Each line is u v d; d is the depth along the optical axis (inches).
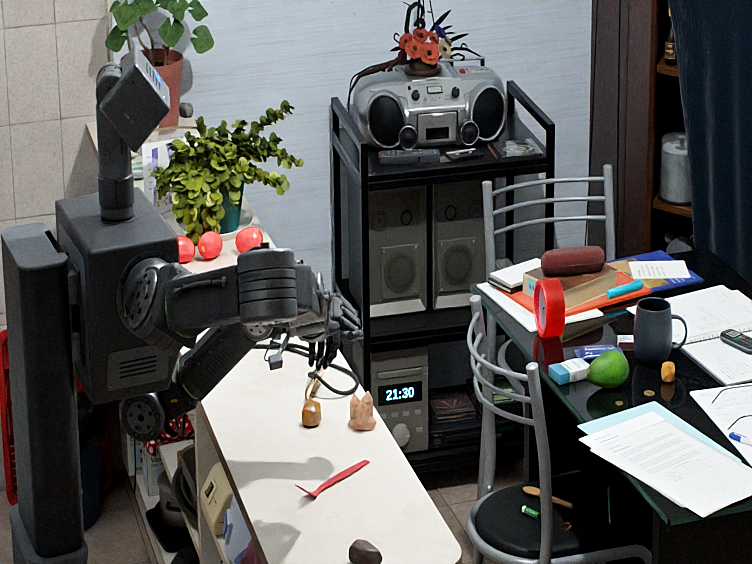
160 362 128.10
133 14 207.82
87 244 124.91
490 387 165.66
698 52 211.42
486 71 219.51
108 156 127.52
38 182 216.00
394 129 214.35
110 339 125.69
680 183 218.49
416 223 216.94
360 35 223.92
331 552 128.96
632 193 224.32
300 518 133.24
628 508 173.66
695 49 211.51
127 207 128.44
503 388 225.12
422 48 217.64
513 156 212.96
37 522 128.58
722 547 157.12
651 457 154.03
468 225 218.48
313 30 221.95
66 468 127.99
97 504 215.91
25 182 215.52
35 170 215.55
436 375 238.01
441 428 220.30
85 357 127.91
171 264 120.95
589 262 182.78
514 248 237.12
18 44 211.48
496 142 218.19
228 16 218.33
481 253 219.70
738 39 207.41
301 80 222.98
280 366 137.48
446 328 215.32
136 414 141.28
